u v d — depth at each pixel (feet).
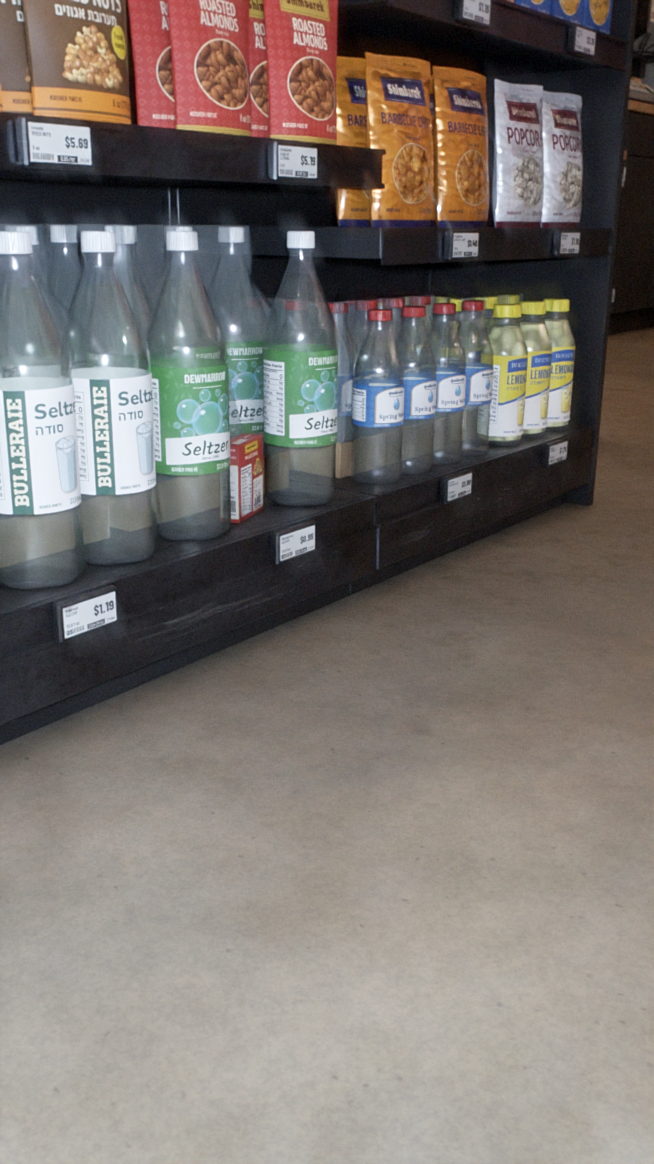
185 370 3.457
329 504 4.153
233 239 4.043
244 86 3.391
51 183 4.074
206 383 3.493
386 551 4.423
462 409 4.804
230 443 3.816
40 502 3.070
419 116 4.189
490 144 5.801
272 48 3.518
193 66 3.219
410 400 4.545
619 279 14.620
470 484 4.811
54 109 2.865
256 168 3.397
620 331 15.620
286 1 3.522
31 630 3.048
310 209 5.282
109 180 3.947
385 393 4.343
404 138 4.109
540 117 4.985
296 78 3.575
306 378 3.944
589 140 5.479
